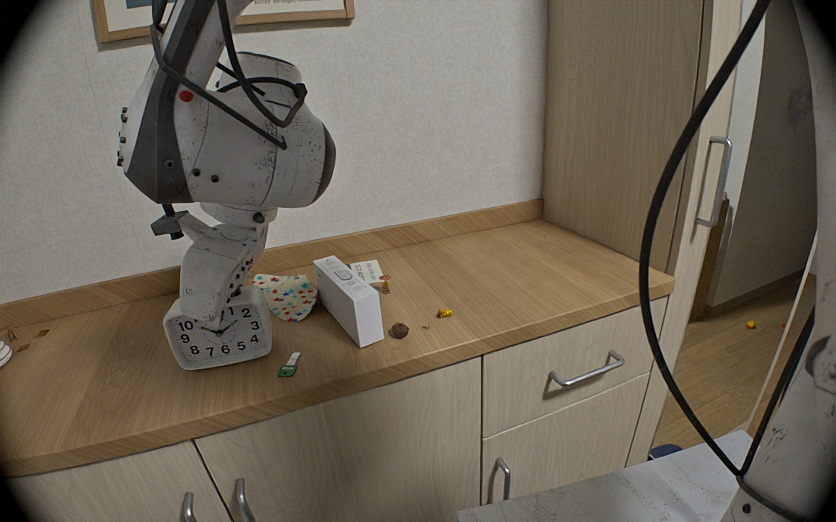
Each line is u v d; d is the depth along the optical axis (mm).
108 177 667
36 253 660
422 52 787
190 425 459
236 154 313
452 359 568
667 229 693
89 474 440
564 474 818
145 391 504
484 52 831
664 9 591
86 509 455
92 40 579
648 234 196
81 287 702
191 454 483
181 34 236
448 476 678
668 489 414
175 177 295
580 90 814
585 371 705
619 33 687
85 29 568
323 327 626
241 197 343
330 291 621
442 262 820
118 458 448
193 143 291
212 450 491
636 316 702
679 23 575
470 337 576
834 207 128
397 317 638
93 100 614
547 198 998
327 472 575
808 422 194
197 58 251
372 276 776
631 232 773
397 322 625
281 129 335
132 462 456
